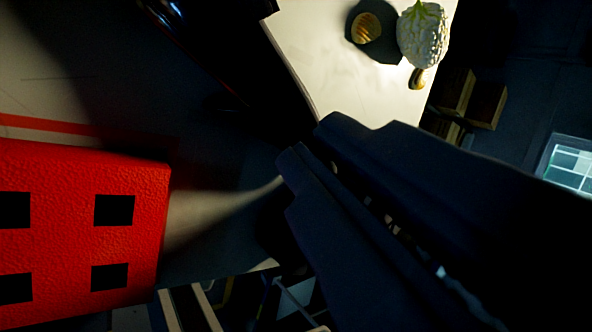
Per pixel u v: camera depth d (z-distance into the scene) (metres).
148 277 0.217
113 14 0.164
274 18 0.247
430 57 0.356
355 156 0.053
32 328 0.812
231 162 0.278
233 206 0.300
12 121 0.147
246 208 0.313
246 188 0.303
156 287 0.267
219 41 0.166
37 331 0.827
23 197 0.158
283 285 1.335
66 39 0.152
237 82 0.190
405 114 0.481
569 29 1.780
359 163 0.050
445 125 1.883
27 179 0.138
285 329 1.650
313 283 1.648
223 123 0.255
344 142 0.059
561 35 1.821
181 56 0.206
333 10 0.289
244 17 0.161
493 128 1.992
